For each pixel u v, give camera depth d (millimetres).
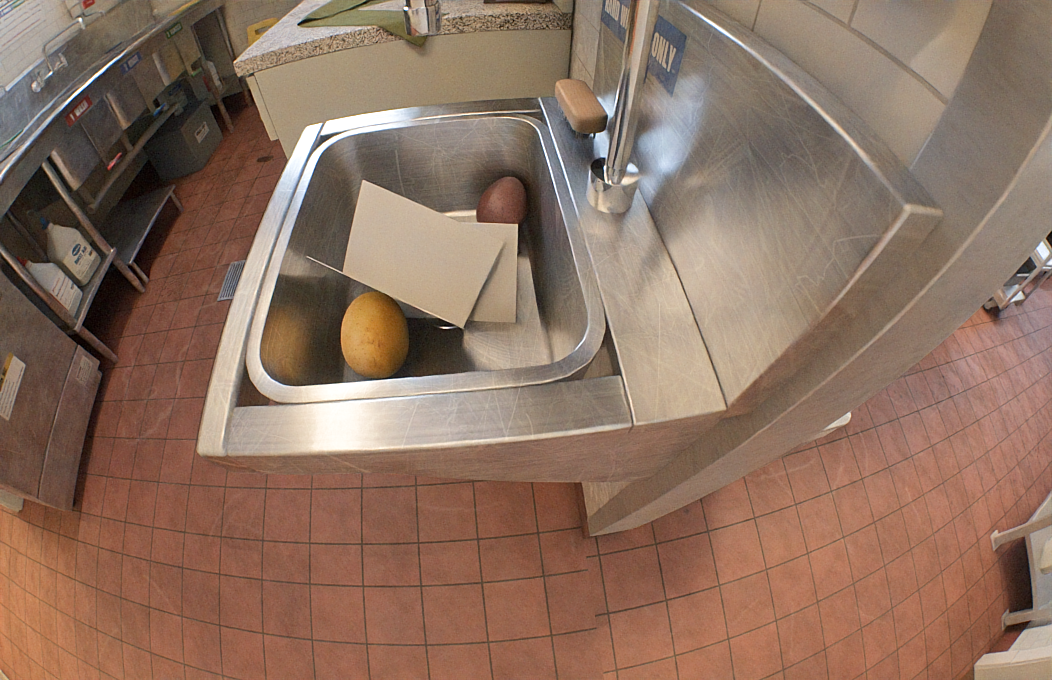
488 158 463
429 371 400
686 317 278
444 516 992
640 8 200
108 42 1196
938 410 1103
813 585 846
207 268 1454
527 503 1014
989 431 1025
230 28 1825
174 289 1397
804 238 158
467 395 247
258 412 236
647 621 843
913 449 1032
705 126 226
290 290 319
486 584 902
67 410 885
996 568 710
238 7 1726
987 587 684
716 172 224
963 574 747
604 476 417
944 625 668
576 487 1015
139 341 1257
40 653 493
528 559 936
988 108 66
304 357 332
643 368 257
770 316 192
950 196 95
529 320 433
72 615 646
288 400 242
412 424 236
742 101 182
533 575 915
